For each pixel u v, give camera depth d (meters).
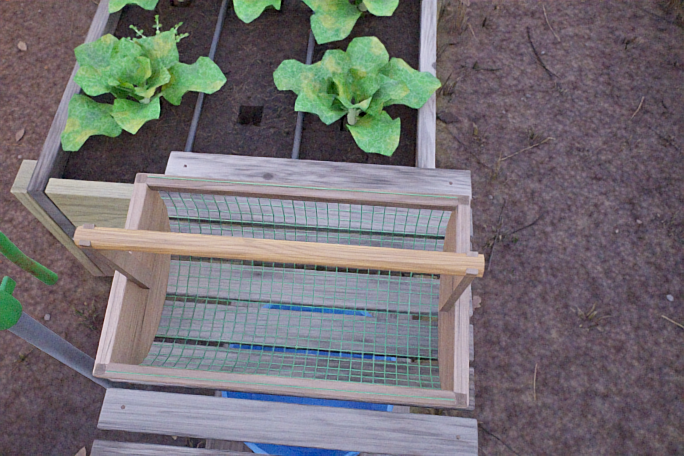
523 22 2.235
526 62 2.139
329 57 1.351
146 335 0.830
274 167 1.014
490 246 1.787
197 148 1.408
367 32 1.588
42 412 1.561
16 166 1.932
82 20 2.247
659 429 1.534
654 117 2.018
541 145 1.964
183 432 0.809
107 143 1.419
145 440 1.529
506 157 1.936
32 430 1.540
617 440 1.521
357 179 1.002
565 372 1.606
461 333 0.717
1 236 0.829
